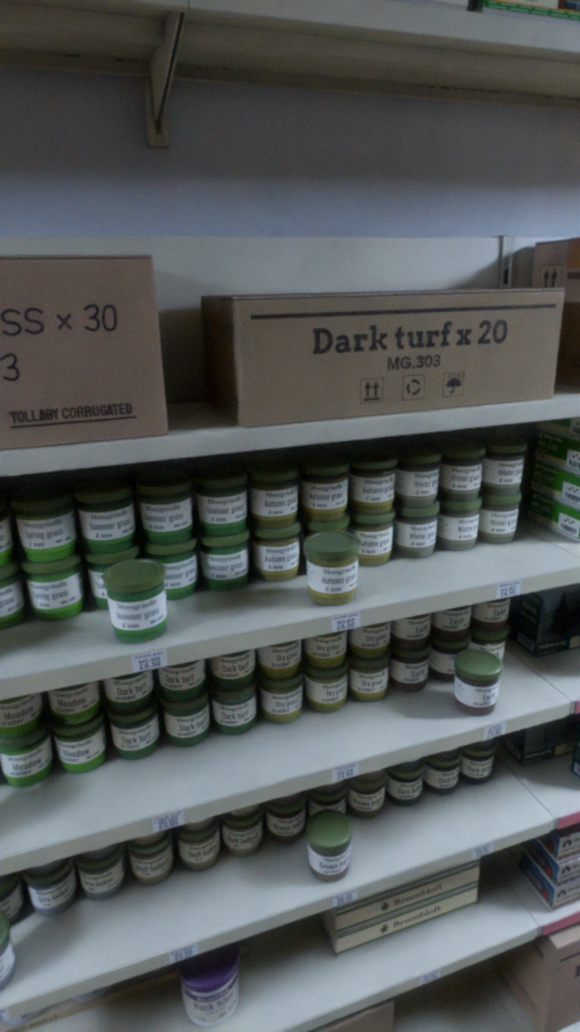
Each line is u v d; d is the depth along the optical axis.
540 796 1.329
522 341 0.974
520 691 1.213
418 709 1.168
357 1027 1.275
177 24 0.740
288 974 1.289
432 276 1.155
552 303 0.972
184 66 0.954
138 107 0.972
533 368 0.996
